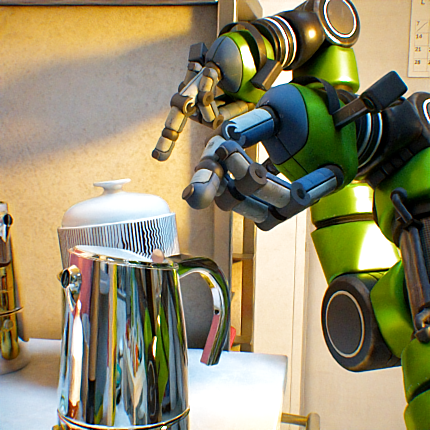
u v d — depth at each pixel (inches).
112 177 36.61
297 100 20.94
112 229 28.68
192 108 30.35
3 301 31.58
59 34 36.07
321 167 21.11
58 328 38.06
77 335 20.36
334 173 20.66
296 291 67.88
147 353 20.17
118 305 19.92
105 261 19.87
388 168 24.47
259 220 19.92
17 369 32.28
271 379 31.81
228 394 29.99
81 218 29.18
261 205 19.71
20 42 36.40
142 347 20.11
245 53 30.68
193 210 36.23
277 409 28.58
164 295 20.47
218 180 18.49
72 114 36.49
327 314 31.49
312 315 91.70
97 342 20.04
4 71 36.71
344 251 31.23
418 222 22.04
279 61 31.97
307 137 20.74
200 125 35.64
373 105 19.74
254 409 28.50
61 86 36.39
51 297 37.89
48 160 36.97
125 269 19.89
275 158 21.55
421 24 85.26
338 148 20.94
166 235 29.83
